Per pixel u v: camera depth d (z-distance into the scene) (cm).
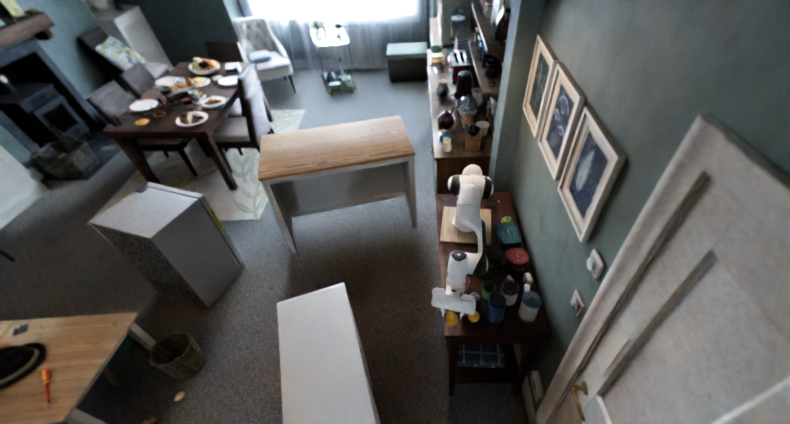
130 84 416.8
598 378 143.1
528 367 218.4
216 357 278.8
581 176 146.4
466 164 299.8
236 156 463.4
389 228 364.6
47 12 465.0
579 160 147.9
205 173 440.3
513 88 220.1
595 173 135.0
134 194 280.4
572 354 161.0
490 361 237.4
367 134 321.2
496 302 179.5
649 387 114.0
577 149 149.1
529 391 237.9
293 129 505.3
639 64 111.0
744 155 75.4
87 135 493.3
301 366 179.1
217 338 289.4
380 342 279.5
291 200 342.1
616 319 127.2
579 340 152.6
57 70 465.5
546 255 193.3
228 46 480.4
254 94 385.4
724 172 80.7
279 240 359.4
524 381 245.6
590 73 140.6
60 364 227.7
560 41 169.7
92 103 378.1
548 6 185.5
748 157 74.7
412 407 246.9
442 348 274.1
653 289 106.8
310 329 192.5
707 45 87.2
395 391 254.3
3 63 417.0
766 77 74.0
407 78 590.8
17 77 461.9
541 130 188.5
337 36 505.9
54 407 211.3
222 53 484.8
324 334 190.1
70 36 486.4
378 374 262.8
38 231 381.7
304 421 162.4
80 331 241.6
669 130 98.3
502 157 254.3
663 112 100.5
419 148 462.5
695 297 93.4
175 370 255.9
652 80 105.1
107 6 546.4
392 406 247.9
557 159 171.2
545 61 186.2
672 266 98.7
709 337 90.2
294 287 319.1
